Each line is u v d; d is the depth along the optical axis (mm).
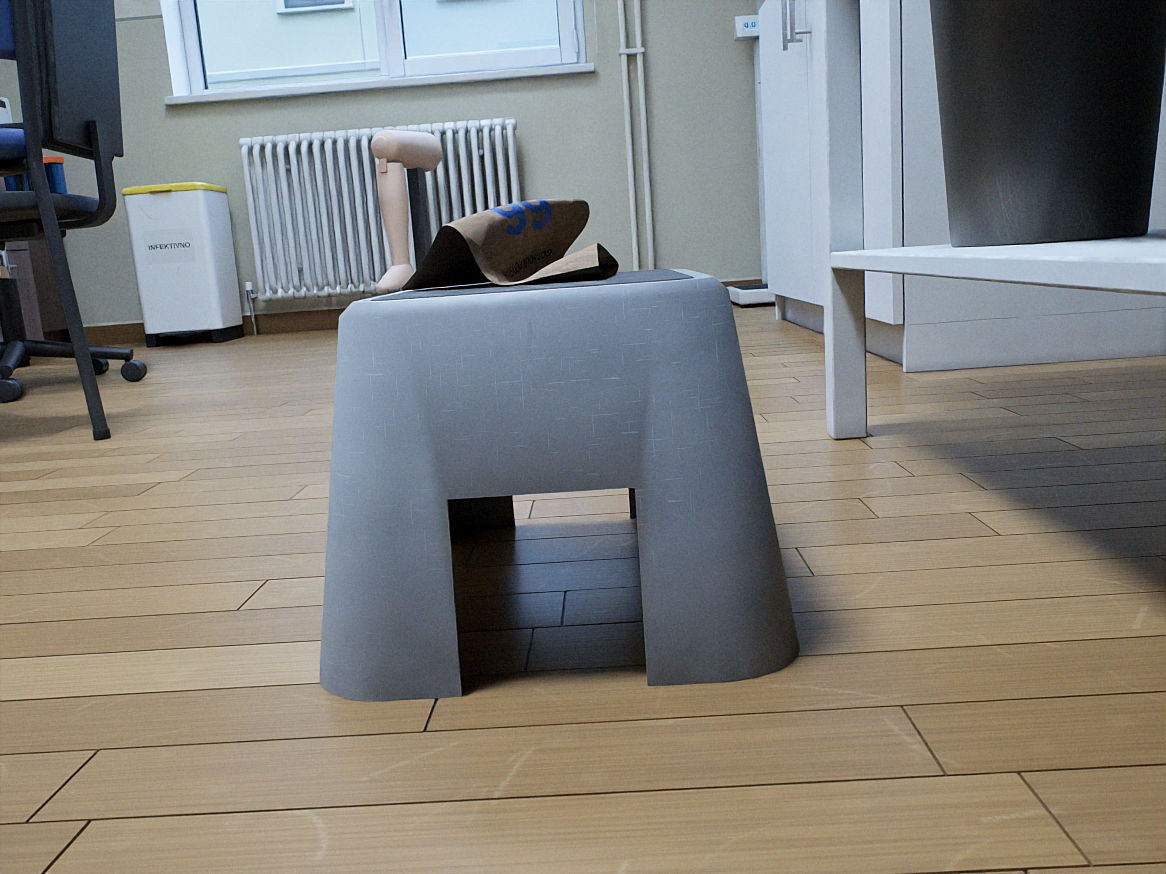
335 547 583
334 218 3859
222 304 3751
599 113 3887
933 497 913
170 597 783
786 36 2257
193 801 475
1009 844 398
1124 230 873
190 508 1082
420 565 565
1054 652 570
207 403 1970
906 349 1696
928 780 448
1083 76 829
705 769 471
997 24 838
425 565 565
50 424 1829
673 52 3838
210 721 560
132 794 486
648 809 441
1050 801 425
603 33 3831
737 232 3959
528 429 559
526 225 692
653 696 551
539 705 550
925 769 457
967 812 422
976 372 1651
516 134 3909
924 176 1643
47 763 524
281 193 3923
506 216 678
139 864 427
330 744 522
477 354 558
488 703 557
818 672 566
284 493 1121
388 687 569
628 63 3850
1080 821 410
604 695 557
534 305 556
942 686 538
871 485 971
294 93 3868
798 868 392
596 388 556
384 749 513
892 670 562
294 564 848
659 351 554
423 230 3535
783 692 545
